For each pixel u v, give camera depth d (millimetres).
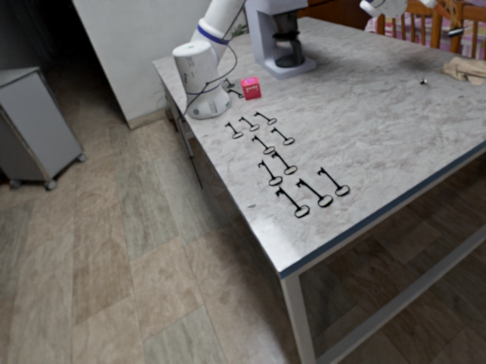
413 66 1472
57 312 1530
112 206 2166
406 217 1744
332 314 1354
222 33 1347
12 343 1412
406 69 1454
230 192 902
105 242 1889
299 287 746
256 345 1289
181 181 2303
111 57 2796
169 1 2881
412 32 2016
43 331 1452
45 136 2382
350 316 1336
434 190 1885
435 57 1528
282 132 1136
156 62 2114
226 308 1442
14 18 4857
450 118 1062
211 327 1376
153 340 1359
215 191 2158
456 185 1893
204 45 1243
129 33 2802
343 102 1265
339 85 1405
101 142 2983
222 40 1342
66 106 3923
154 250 1789
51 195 2369
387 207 792
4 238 2031
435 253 1531
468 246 1306
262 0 1425
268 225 776
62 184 2474
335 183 860
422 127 1040
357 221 748
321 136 1079
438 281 1410
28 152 2251
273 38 1644
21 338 1431
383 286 1428
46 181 2414
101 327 1438
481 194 1804
